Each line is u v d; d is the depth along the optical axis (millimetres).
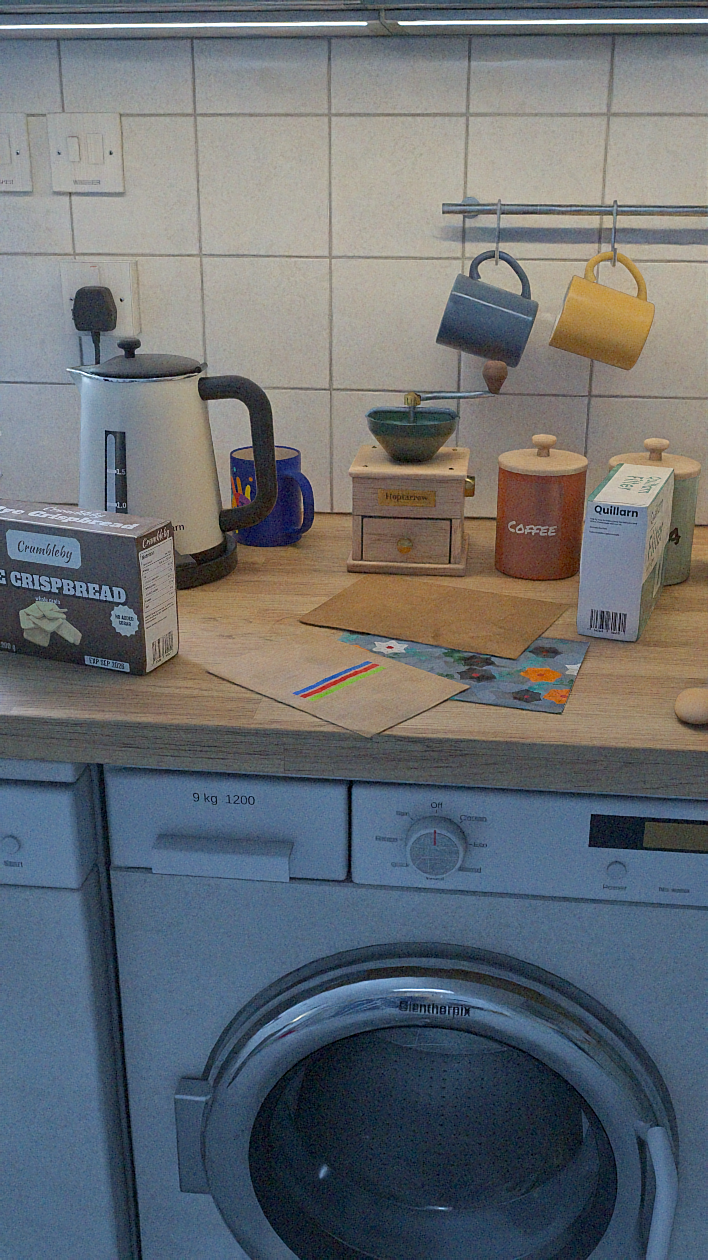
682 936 1061
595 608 1129
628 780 938
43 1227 1214
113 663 1057
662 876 1038
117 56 1368
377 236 1405
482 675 1052
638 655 1099
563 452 1310
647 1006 1091
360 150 1374
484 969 1073
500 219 1383
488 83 1335
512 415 1460
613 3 1048
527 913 1071
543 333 1422
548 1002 1067
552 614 1193
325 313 1442
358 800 1046
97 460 1238
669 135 1333
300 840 1066
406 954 1090
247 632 1149
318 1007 1080
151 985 1145
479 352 1350
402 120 1358
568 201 1368
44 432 1534
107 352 1488
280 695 1011
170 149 1397
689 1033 1096
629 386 1432
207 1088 1147
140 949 1132
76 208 1432
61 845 1046
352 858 1069
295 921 1102
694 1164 1147
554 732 951
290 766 967
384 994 1066
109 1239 1210
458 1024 1066
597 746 931
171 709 989
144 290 1457
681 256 1375
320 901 1091
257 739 962
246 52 1352
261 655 1093
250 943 1116
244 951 1120
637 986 1085
